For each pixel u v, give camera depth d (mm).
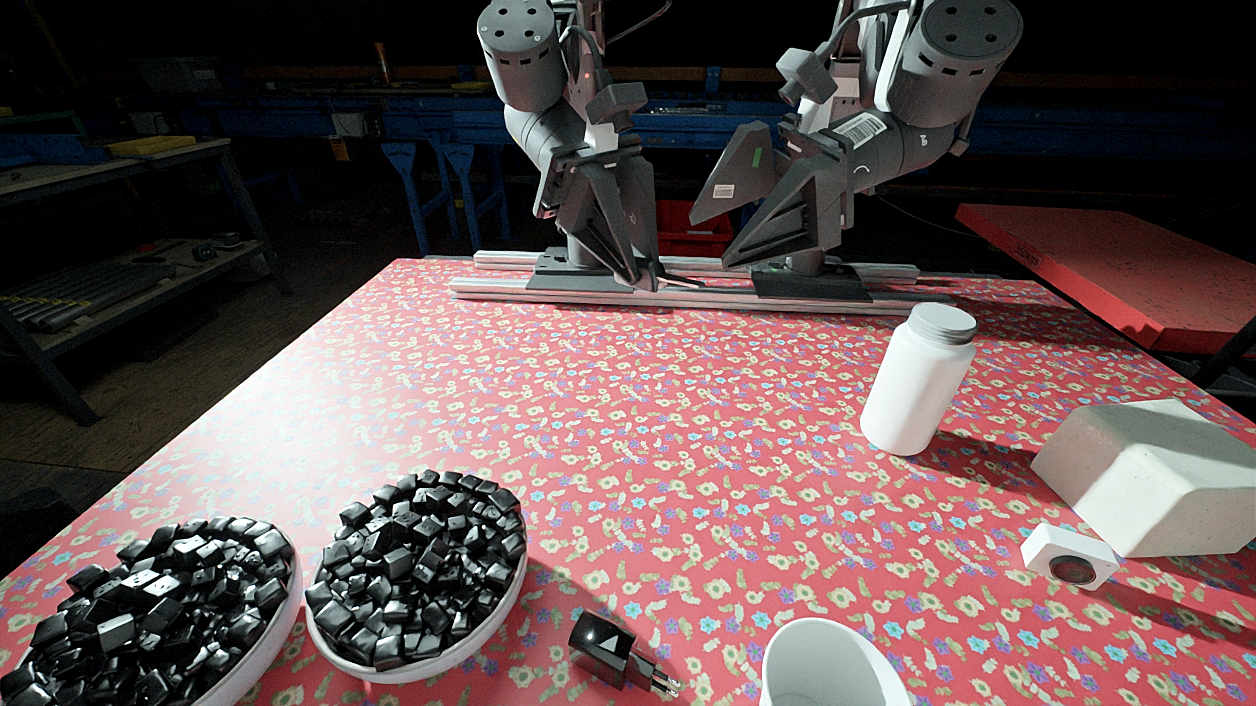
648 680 301
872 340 710
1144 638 349
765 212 337
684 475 486
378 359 663
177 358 1861
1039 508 450
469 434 536
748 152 408
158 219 2156
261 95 2766
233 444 520
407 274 911
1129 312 959
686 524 436
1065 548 372
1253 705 311
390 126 2755
